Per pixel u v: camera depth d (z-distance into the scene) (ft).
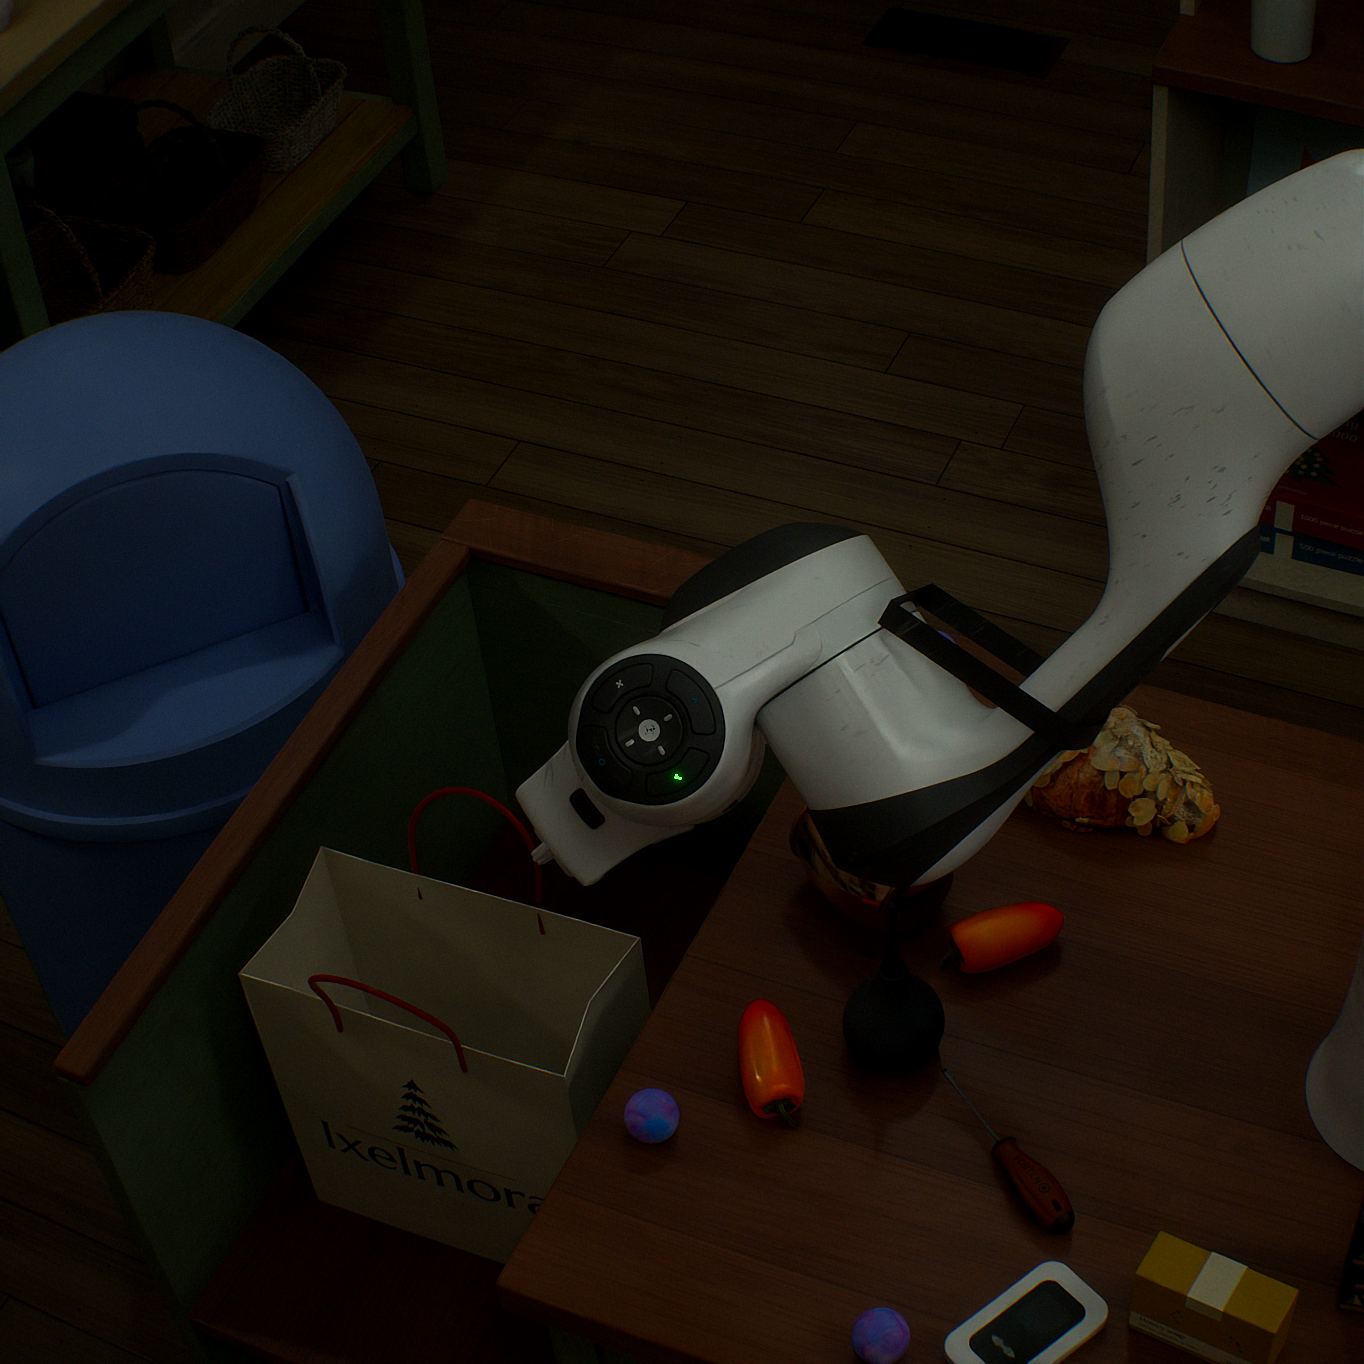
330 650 6.772
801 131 13.415
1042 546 10.828
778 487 11.242
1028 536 10.882
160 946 5.546
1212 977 5.323
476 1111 5.614
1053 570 10.712
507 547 6.441
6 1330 8.281
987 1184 4.989
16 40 9.686
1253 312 3.335
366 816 6.376
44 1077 9.105
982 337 11.944
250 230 12.096
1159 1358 4.649
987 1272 4.834
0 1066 9.154
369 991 5.215
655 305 12.324
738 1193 5.023
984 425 11.457
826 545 3.762
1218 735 5.842
